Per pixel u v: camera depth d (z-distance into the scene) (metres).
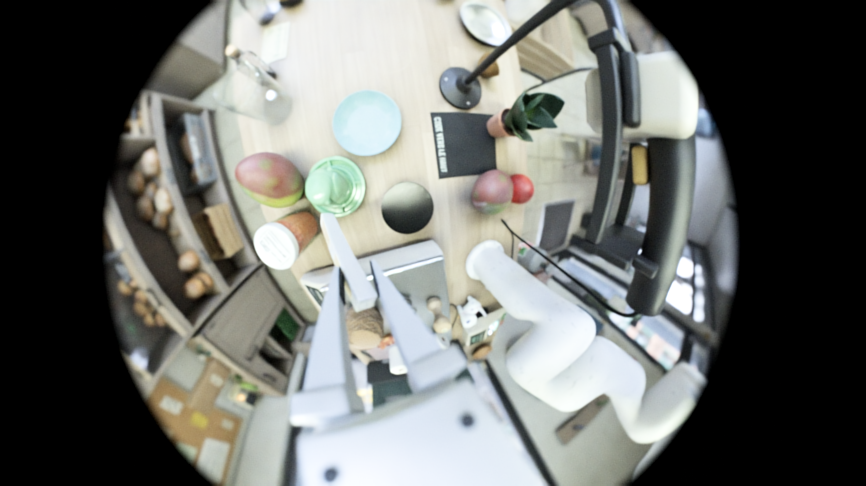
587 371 0.129
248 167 0.126
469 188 0.321
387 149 0.254
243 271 0.870
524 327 1.149
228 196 0.732
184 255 0.379
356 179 0.254
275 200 0.178
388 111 0.217
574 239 1.916
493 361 0.963
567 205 1.667
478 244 0.391
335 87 0.181
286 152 0.207
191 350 0.324
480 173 0.310
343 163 0.236
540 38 0.332
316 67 0.153
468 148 0.282
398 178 0.281
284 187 0.176
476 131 0.268
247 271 0.859
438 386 0.053
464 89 0.209
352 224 0.298
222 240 0.665
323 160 0.217
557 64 0.359
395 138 0.231
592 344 0.148
